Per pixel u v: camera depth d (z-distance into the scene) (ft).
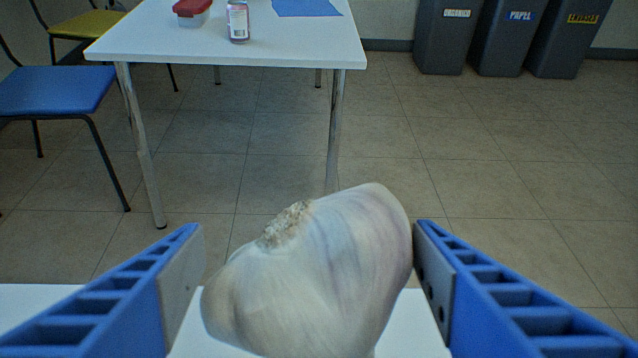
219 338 0.370
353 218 0.366
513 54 9.582
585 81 9.975
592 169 6.926
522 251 5.331
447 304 0.314
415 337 1.600
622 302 4.749
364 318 0.365
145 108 7.924
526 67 10.412
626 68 10.810
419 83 9.434
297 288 0.357
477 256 0.326
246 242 5.243
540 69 9.863
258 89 8.809
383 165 6.747
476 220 5.771
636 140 7.781
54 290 1.698
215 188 6.080
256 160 6.700
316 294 0.357
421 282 0.390
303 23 4.731
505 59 9.656
